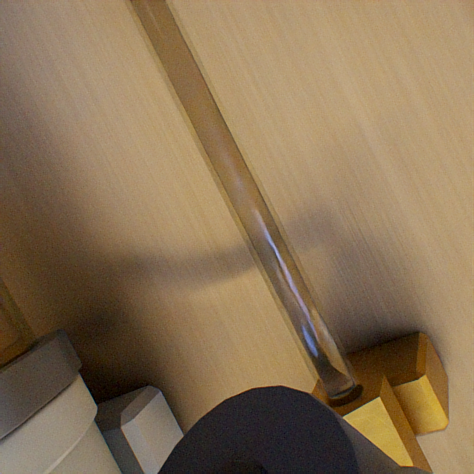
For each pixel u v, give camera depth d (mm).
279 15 178
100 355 240
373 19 168
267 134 189
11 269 246
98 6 199
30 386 156
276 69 182
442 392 167
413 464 144
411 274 183
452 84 165
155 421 217
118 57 202
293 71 180
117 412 212
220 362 218
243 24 182
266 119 187
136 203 214
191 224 208
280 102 184
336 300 195
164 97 199
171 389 230
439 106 167
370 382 153
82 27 204
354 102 176
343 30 172
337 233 188
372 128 176
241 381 217
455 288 179
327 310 197
